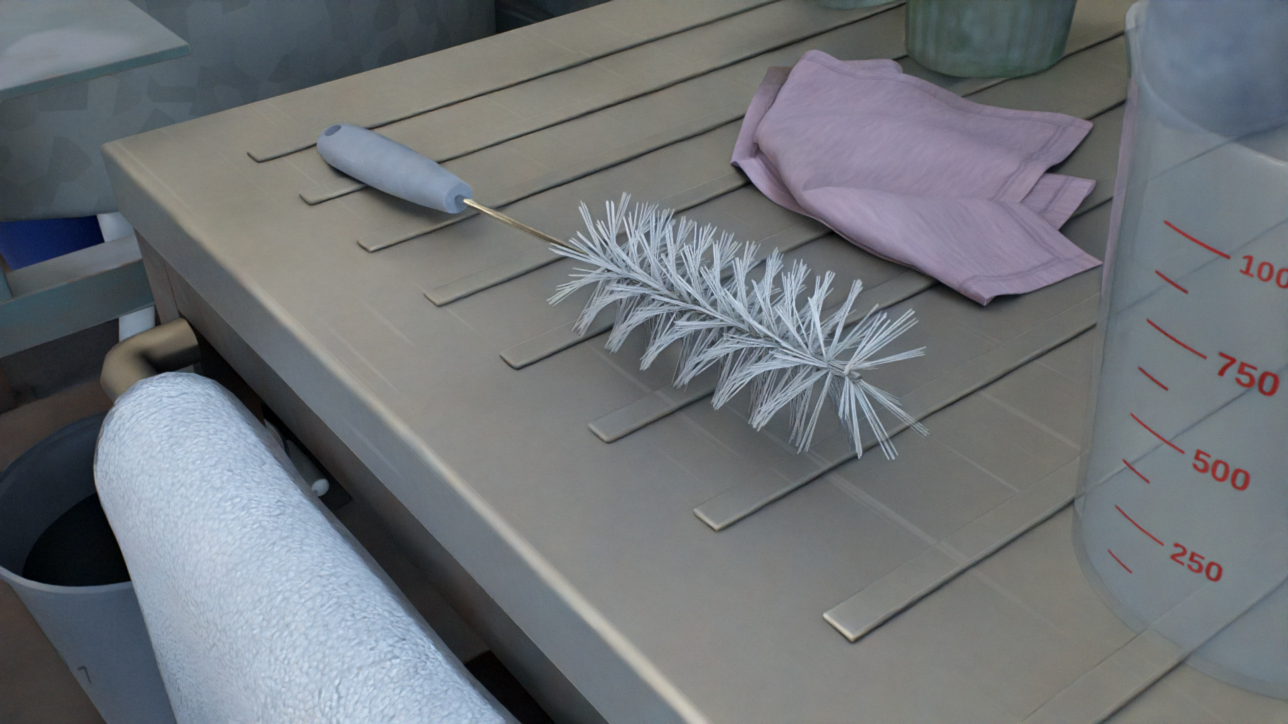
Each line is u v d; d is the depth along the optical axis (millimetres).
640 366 457
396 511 483
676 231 538
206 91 923
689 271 437
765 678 338
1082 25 706
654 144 603
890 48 687
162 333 616
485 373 458
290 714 433
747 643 348
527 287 506
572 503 398
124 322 1025
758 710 329
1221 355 283
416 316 491
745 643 348
